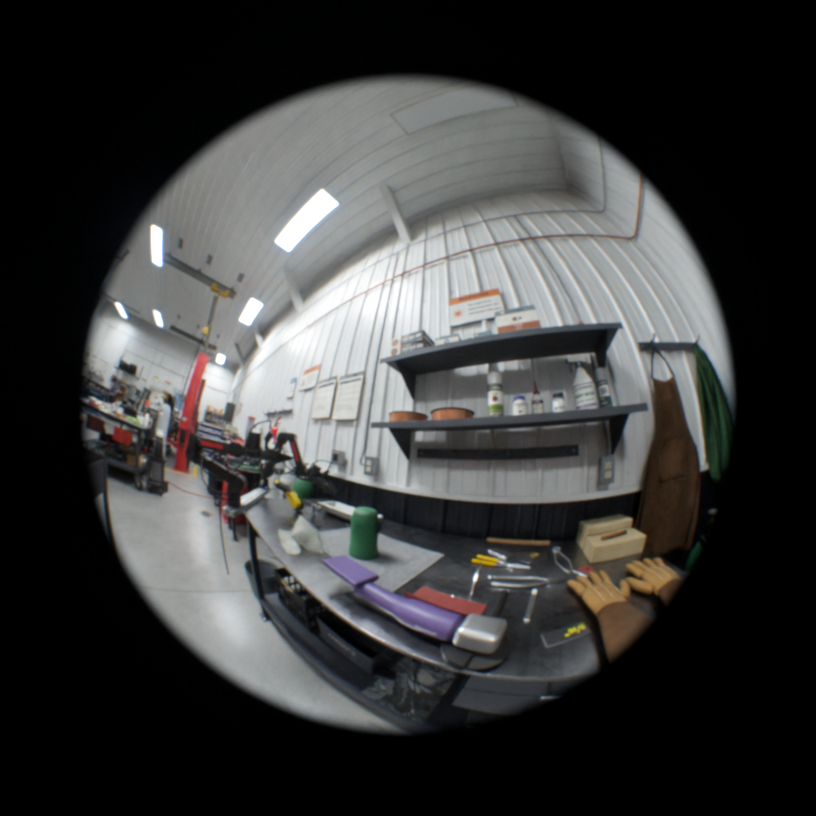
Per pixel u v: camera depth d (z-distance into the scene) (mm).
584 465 595
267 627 409
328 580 345
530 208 1069
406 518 984
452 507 882
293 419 1947
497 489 799
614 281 599
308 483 1332
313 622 525
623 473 462
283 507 831
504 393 908
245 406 3620
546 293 880
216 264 2025
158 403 3301
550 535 590
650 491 320
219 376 6137
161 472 1007
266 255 2304
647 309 446
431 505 939
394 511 1035
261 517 605
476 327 1090
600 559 267
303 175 1070
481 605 269
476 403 972
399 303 1530
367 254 2333
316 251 2489
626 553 208
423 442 1069
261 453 658
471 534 786
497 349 830
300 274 2952
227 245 1727
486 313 1053
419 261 1597
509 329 745
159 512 659
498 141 566
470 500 830
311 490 1327
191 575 386
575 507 570
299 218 1537
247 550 1180
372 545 525
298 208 1594
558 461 683
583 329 524
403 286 1583
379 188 1472
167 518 704
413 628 189
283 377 2477
